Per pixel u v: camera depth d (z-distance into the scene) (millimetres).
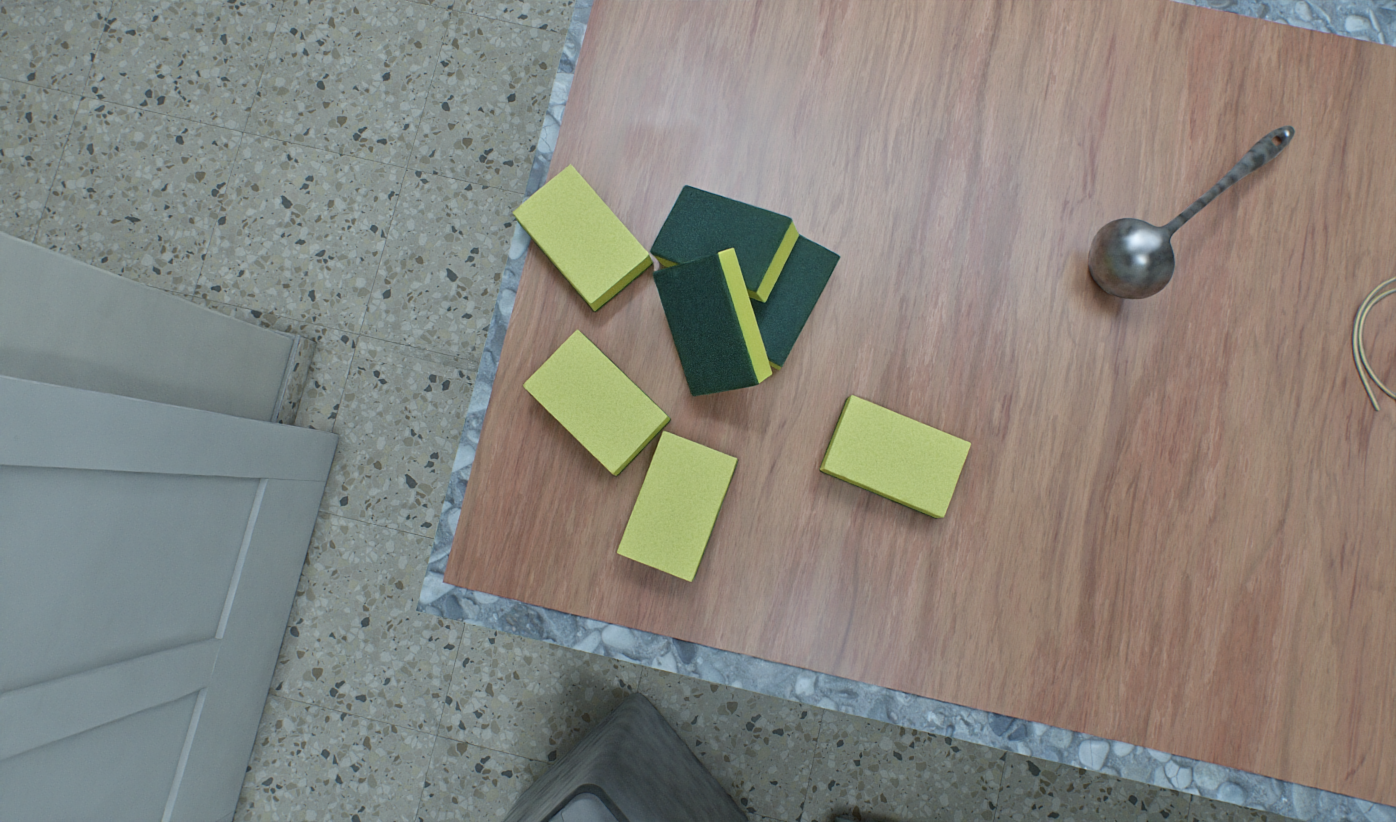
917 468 885
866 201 958
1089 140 966
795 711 1759
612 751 1339
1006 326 941
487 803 1740
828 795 1739
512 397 934
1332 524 914
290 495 1675
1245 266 948
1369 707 891
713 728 1756
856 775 1744
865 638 902
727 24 984
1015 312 943
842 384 934
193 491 1391
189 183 1899
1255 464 922
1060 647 900
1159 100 971
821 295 946
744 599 907
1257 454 923
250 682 1680
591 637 906
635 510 881
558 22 1940
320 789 1744
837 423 923
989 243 952
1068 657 899
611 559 913
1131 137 966
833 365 936
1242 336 939
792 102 972
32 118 1918
